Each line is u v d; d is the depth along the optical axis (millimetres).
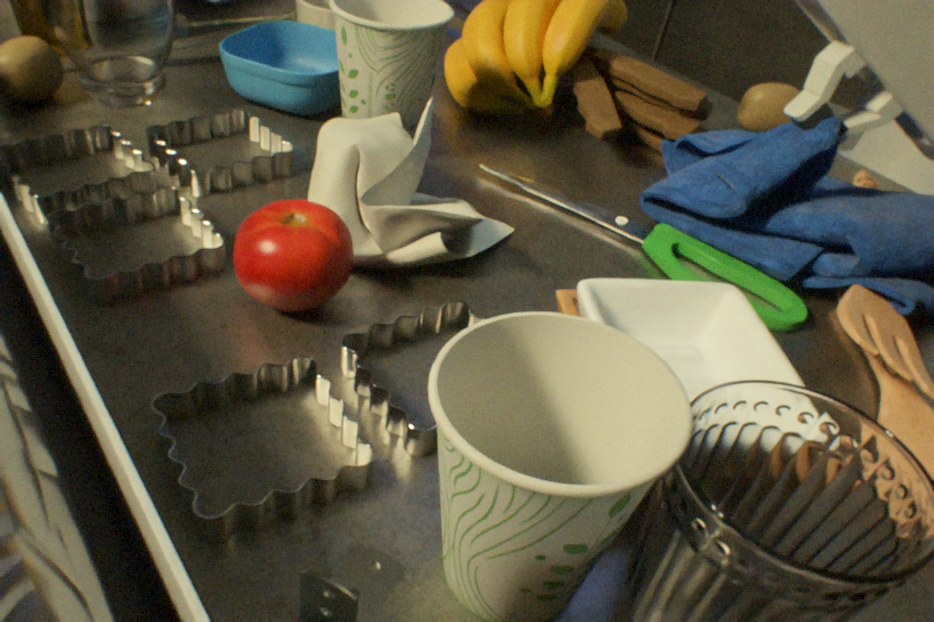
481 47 604
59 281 413
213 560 295
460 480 233
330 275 385
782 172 452
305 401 365
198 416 350
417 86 517
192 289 420
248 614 280
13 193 473
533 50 587
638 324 395
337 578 294
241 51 612
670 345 394
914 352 424
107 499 308
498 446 300
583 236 507
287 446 343
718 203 480
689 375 378
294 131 577
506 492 218
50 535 214
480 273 462
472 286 451
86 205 439
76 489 310
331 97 582
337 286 394
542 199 539
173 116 574
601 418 280
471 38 617
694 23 1956
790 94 637
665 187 504
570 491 206
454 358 253
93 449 321
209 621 196
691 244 494
